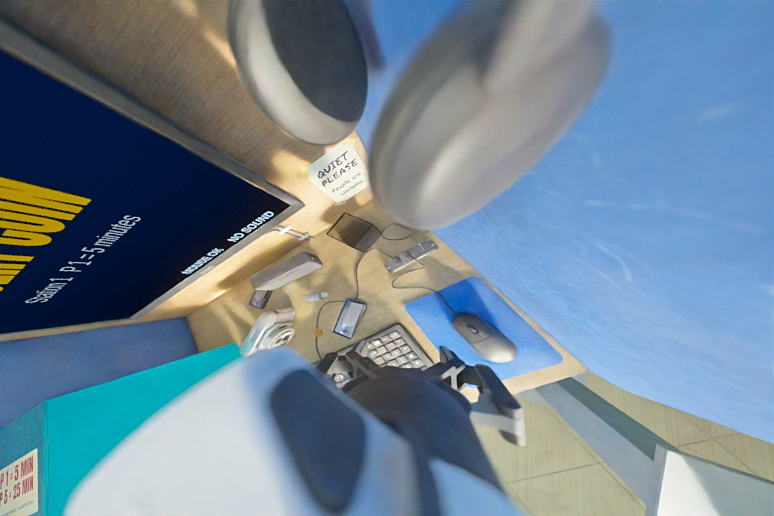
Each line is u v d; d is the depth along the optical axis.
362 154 0.320
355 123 0.136
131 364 0.447
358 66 0.107
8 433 0.278
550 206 0.104
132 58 0.141
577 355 0.275
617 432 0.394
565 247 0.120
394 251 0.419
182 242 0.229
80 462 0.250
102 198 0.151
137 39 0.135
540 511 0.778
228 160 0.168
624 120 0.057
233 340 0.528
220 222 0.226
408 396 0.084
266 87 0.096
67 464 0.243
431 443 0.061
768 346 0.074
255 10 0.075
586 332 0.192
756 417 0.105
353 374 0.160
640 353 0.146
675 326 0.101
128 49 0.137
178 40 0.142
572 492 0.758
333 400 0.051
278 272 0.417
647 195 0.067
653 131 0.054
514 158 0.053
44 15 0.114
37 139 0.110
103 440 0.273
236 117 0.200
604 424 0.422
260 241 0.418
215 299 0.581
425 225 0.076
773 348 0.073
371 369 0.138
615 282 0.110
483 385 0.135
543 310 0.240
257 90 0.096
